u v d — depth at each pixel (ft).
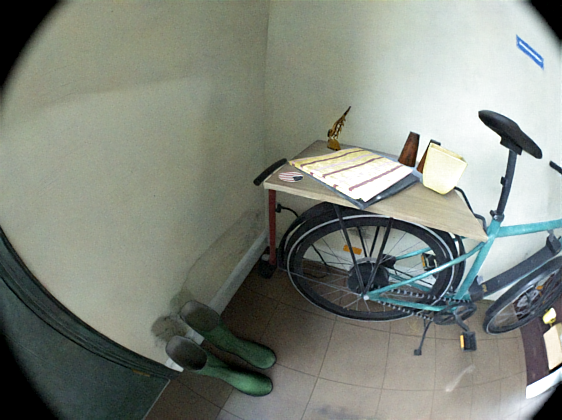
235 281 2.819
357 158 1.279
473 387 1.061
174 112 1.127
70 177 0.515
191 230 1.714
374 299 1.808
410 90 1.587
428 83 1.441
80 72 0.325
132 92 0.729
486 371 1.179
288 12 1.444
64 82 0.261
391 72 1.556
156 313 1.339
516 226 0.933
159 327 1.371
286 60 1.878
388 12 1.090
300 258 2.166
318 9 1.332
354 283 1.973
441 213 0.826
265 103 2.317
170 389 1.343
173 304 1.578
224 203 2.171
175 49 0.842
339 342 2.277
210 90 1.375
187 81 1.103
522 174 1.270
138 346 1.065
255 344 2.070
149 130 0.981
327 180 0.967
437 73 1.317
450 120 1.553
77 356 0.401
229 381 1.480
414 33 1.141
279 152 2.683
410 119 1.780
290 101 2.196
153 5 0.438
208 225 1.970
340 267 3.485
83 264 0.648
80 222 0.625
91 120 0.544
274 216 2.767
